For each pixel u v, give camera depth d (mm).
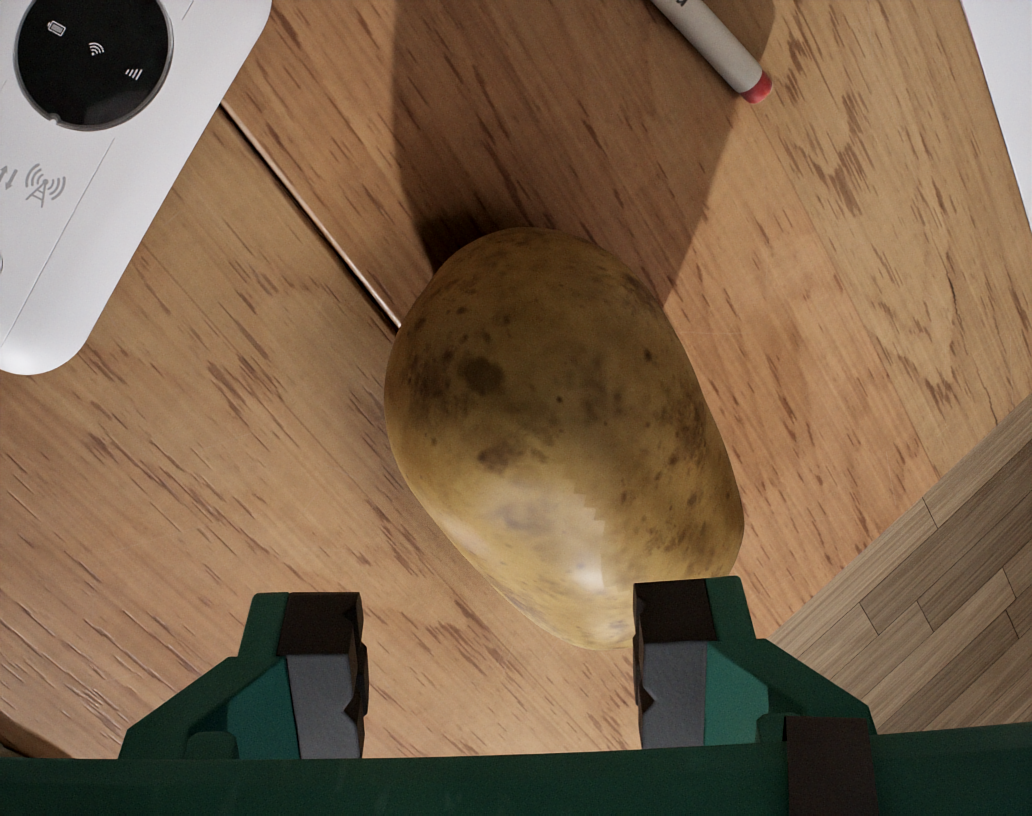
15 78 261
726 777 147
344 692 187
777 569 426
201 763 152
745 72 335
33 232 276
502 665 396
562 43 322
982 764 146
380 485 353
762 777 146
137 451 321
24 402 304
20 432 307
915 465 432
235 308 317
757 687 176
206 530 338
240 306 317
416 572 370
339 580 361
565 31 321
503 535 294
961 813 139
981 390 431
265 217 310
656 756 151
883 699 1729
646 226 353
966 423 434
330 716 189
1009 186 399
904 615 1673
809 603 1589
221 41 276
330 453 343
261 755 183
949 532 1642
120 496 324
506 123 325
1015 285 418
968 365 424
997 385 433
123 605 337
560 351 281
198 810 144
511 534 293
